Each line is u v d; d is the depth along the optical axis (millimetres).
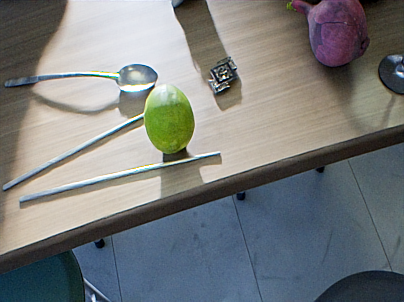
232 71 526
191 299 1268
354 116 502
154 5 585
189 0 584
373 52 535
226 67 528
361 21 474
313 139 495
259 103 516
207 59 544
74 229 476
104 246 1341
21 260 481
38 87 549
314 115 506
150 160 498
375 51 535
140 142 508
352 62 530
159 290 1283
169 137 458
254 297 1258
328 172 1379
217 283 1279
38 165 507
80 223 477
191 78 535
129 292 1287
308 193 1358
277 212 1342
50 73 556
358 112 504
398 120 498
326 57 497
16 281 786
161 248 1326
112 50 561
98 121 523
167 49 555
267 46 546
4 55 576
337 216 1326
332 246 1295
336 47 482
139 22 576
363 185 1356
